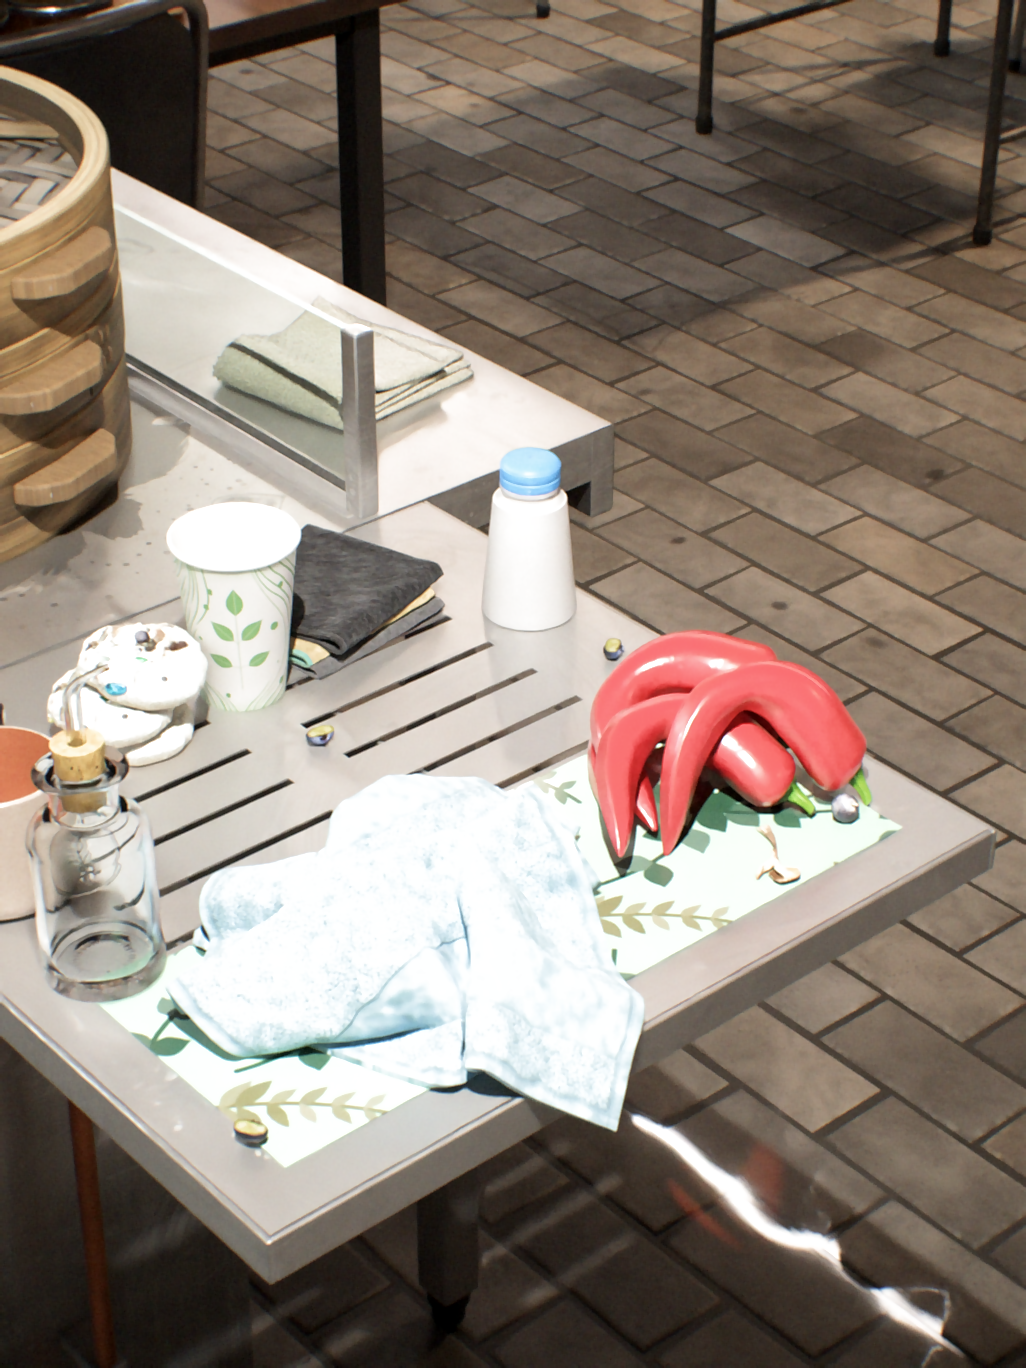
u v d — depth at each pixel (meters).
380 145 3.260
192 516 1.641
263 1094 1.355
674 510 3.648
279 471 1.917
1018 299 4.229
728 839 1.540
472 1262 2.348
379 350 2.036
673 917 1.478
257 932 1.385
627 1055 1.387
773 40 5.249
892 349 4.073
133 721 1.583
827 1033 2.727
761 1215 2.503
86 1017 1.408
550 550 1.712
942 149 4.768
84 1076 1.370
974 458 3.778
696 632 1.598
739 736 1.551
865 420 3.875
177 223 2.300
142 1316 2.073
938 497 3.685
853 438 3.828
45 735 1.487
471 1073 1.363
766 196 4.581
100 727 1.581
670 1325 2.385
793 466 3.755
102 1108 1.365
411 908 1.385
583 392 3.949
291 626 1.699
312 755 1.615
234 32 2.987
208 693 1.655
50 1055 1.393
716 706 1.529
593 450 1.981
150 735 1.591
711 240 4.420
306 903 1.382
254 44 3.079
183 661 1.602
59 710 1.599
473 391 2.029
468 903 1.386
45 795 1.444
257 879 1.429
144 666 1.593
